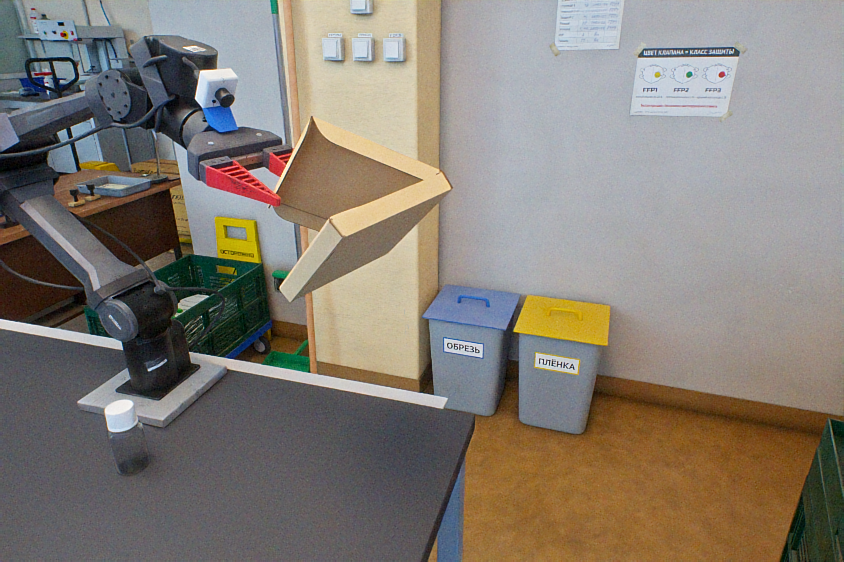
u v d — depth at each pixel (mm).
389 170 544
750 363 2202
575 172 2135
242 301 2503
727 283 2116
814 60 1786
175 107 638
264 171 2568
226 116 619
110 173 2933
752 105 1880
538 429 2233
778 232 1998
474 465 2051
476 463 2060
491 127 2171
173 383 871
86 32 5246
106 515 664
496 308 2240
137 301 804
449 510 857
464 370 2238
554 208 2212
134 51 630
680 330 2239
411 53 1885
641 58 1927
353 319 2377
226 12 2337
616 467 2042
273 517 657
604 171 2101
